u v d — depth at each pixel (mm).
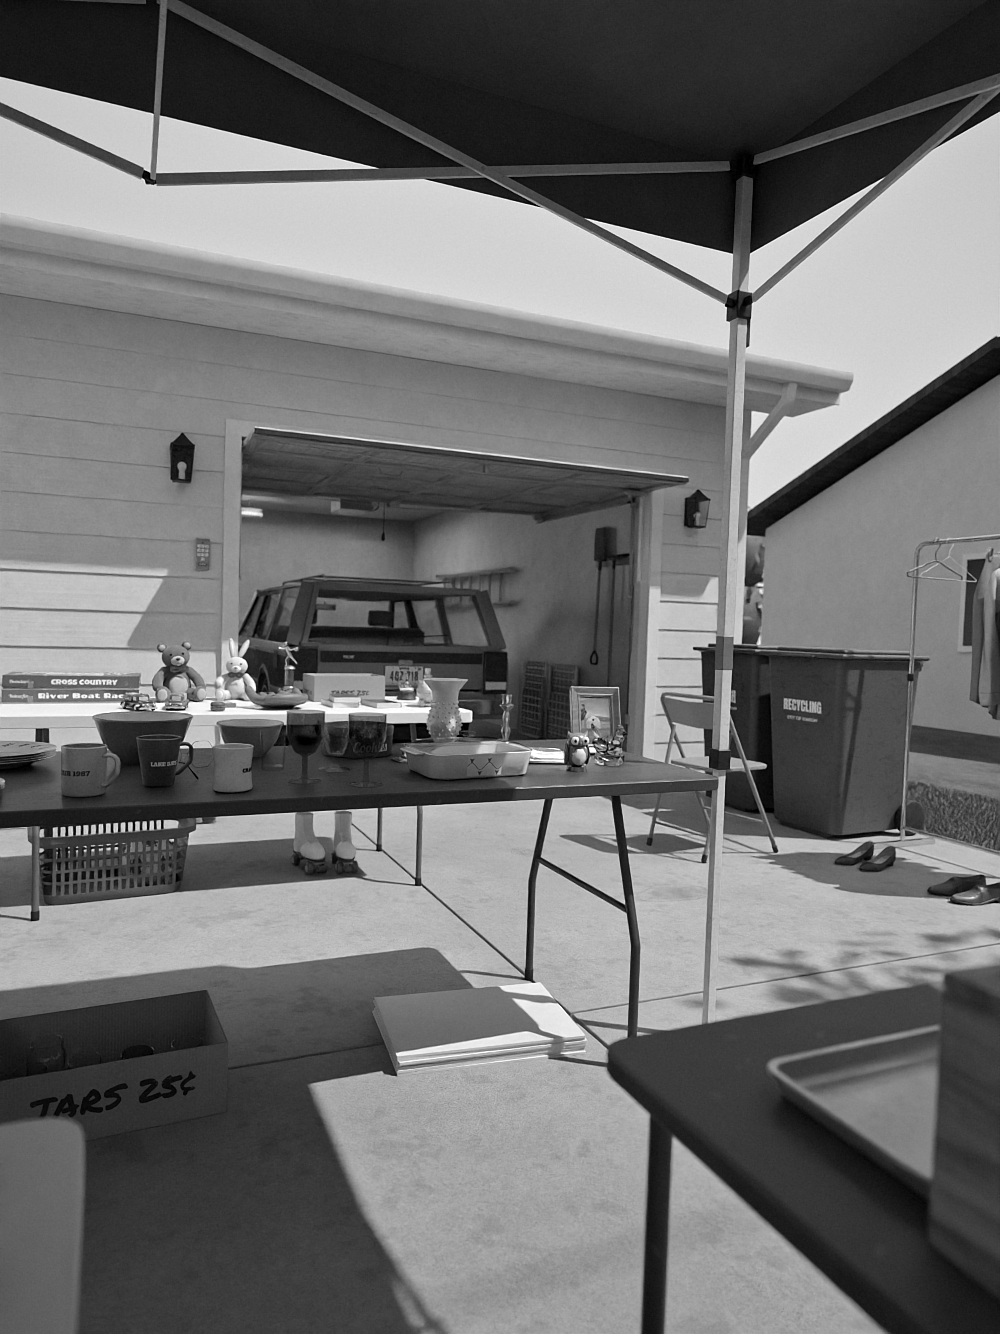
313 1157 1822
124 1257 1521
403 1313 1417
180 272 4391
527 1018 2389
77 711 3243
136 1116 1892
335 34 1891
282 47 1878
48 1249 495
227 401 5033
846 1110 700
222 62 1833
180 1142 1859
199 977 2716
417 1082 2133
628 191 2224
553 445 5857
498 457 5215
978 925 3452
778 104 2120
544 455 5832
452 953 2981
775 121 2175
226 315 4786
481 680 7059
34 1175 560
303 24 1863
